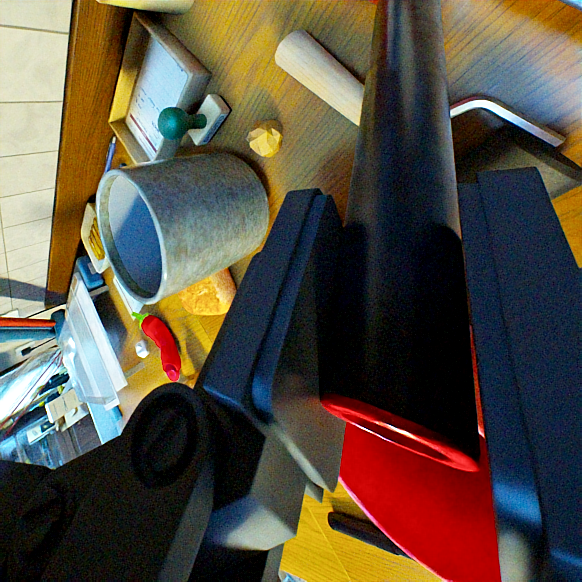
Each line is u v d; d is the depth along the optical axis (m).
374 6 0.192
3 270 0.715
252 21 0.264
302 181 0.258
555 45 0.140
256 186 0.263
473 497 0.161
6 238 0.622
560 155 0.139
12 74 0.368
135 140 0.459
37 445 4.620
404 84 0.064
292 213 0.050
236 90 0.294
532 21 0.144
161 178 0.221
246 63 0.278
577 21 0.134
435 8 0.081
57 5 0.334
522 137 0.136
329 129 0.231
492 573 0.134
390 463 0.185
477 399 0.128
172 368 0.475
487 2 0.154
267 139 0.252
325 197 0.051
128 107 0.458
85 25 0.358
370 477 0.180
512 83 0.153
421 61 0.067
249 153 0.298
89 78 0.417
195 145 0.360
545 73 0.144
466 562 0.142
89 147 0.525
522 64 0.149
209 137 0.323
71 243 0.766
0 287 0.772
